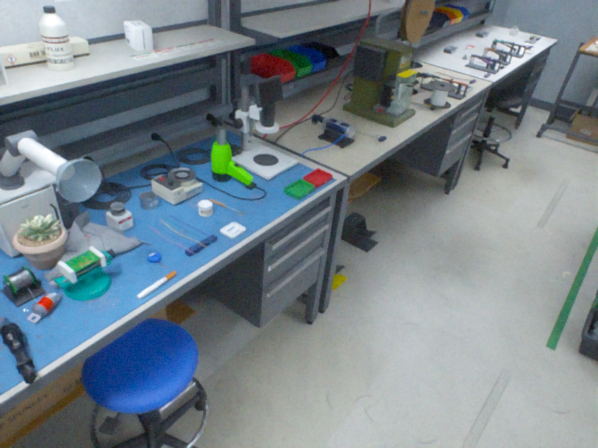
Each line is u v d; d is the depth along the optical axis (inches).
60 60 54.27
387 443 78.44
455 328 100.87
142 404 54.98
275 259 71.25
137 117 75.29
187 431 77.04
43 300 48.21
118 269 55.00
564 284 116.08
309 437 78.07
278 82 71.59
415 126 97.29
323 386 86.24
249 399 82.77
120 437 75.29
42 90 50.67
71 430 75.52
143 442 70.03
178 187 65.76
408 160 130.27
